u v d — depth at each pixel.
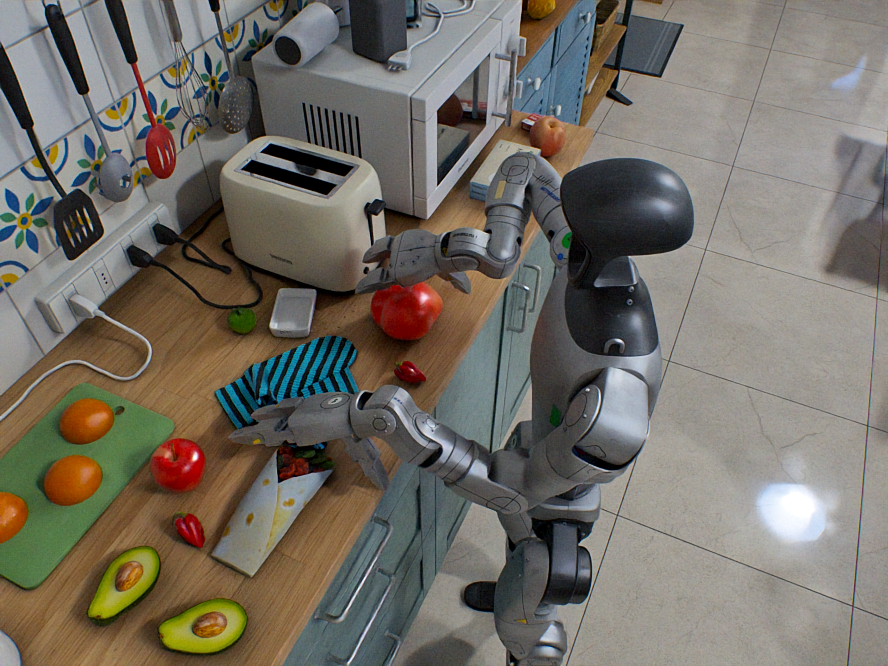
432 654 1.679
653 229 0.711
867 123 3.299
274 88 1.334
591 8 2.345
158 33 1.174
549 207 1.007
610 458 0.784
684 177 2.987
